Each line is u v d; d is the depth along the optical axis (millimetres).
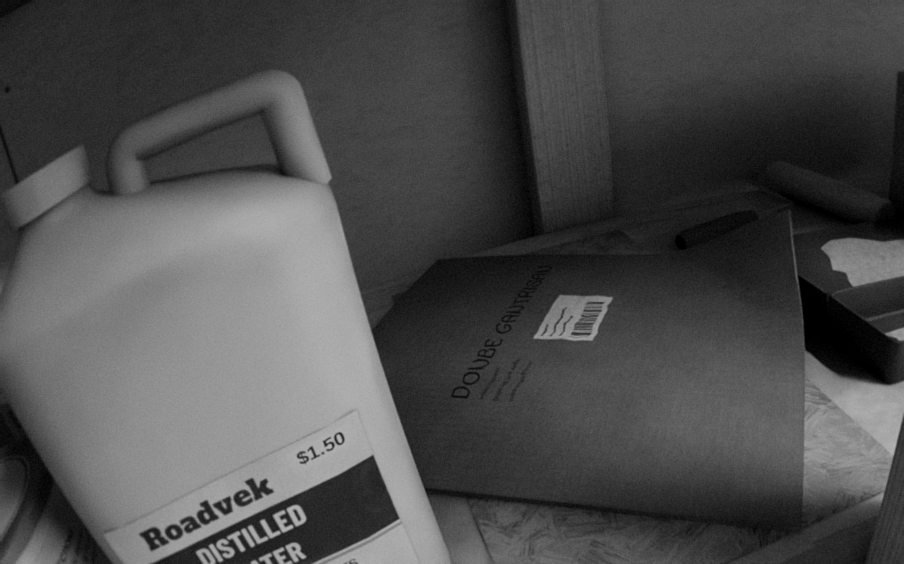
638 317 554
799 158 833
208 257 186
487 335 550
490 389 494
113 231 168
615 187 759
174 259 178
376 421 278
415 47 535
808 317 541
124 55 368
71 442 190
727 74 704
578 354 519
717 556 377
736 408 461
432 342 551
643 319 551
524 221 739
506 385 496
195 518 245
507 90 617
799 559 373
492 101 619
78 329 167
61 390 176
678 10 619
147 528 233
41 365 165
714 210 740
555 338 538
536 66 575
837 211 703
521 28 537
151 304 183
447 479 427
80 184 164
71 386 178
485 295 604
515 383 497
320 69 503
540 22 540
